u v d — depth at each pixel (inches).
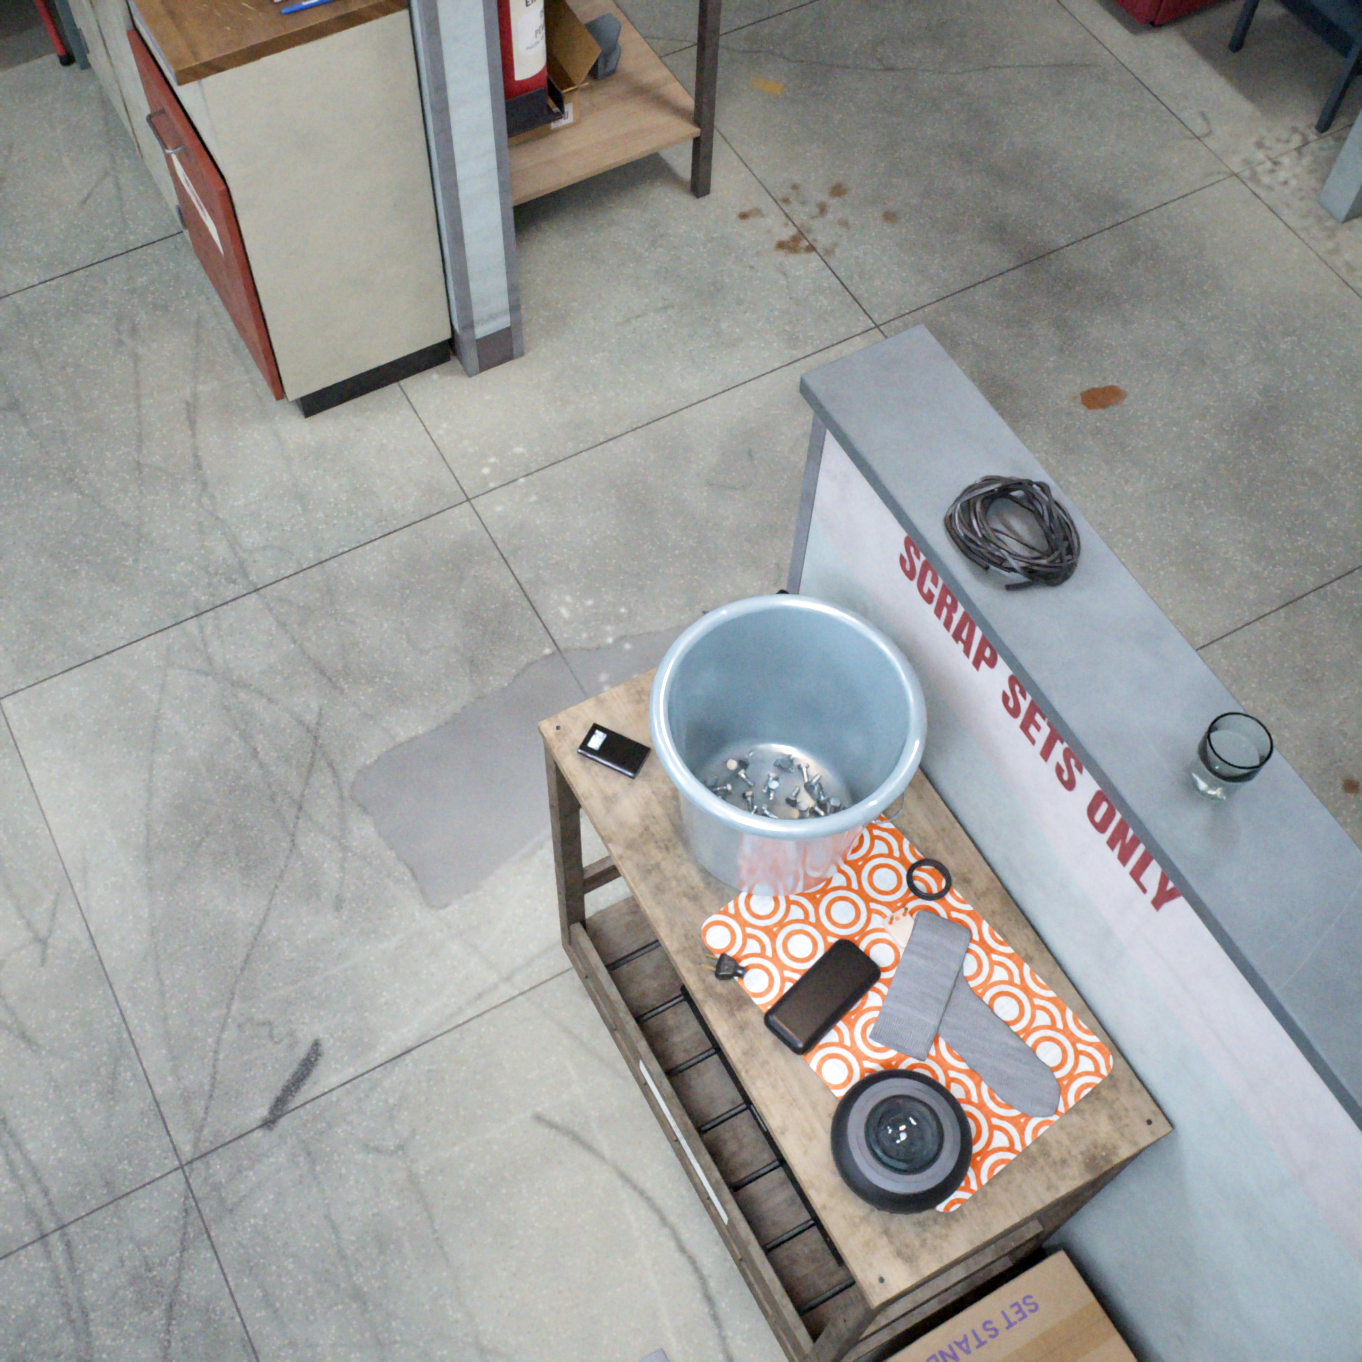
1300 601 117.82
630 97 133.77
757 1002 71.93
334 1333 92.94
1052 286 133.25
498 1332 92.95
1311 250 135.23
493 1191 96.91
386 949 104.55
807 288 133.17
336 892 106.53
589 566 119.43
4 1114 99.25
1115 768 60.49
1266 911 57.63
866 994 72.11
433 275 120.62
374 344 123.33
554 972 103.76
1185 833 59.15
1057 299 132.53
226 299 124.95
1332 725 112.69
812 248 135.41
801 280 133.61
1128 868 63.60
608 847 75.89
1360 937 57.14
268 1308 93.62
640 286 133.30
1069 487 122.99
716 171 139.97
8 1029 101.93
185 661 115.39
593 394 127.59
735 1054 70.86
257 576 119.02
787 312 131.86
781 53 147.55
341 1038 101.61
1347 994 56.09
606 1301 93.79
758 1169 95.25
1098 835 64.71
